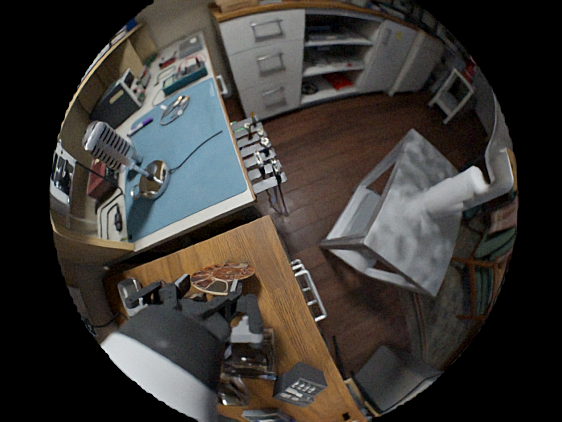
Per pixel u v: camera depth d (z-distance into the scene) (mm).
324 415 170
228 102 1389
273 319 276
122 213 346
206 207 340
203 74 465
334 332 856
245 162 370
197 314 103
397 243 376
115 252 270
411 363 474
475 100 1111
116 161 212
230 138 386
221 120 405
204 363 56
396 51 824
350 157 1184
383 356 668
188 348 57
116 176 362
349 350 804
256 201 359
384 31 638
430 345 695
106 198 363
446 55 817
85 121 291
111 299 270
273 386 224
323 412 177
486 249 504
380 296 904
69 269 131
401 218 393
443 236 369
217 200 344
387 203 406
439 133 1259
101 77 319
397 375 426
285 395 170
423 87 1377
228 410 179
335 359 790
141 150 398
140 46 509
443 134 1257
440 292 847
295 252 1015
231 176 358
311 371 221
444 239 366
